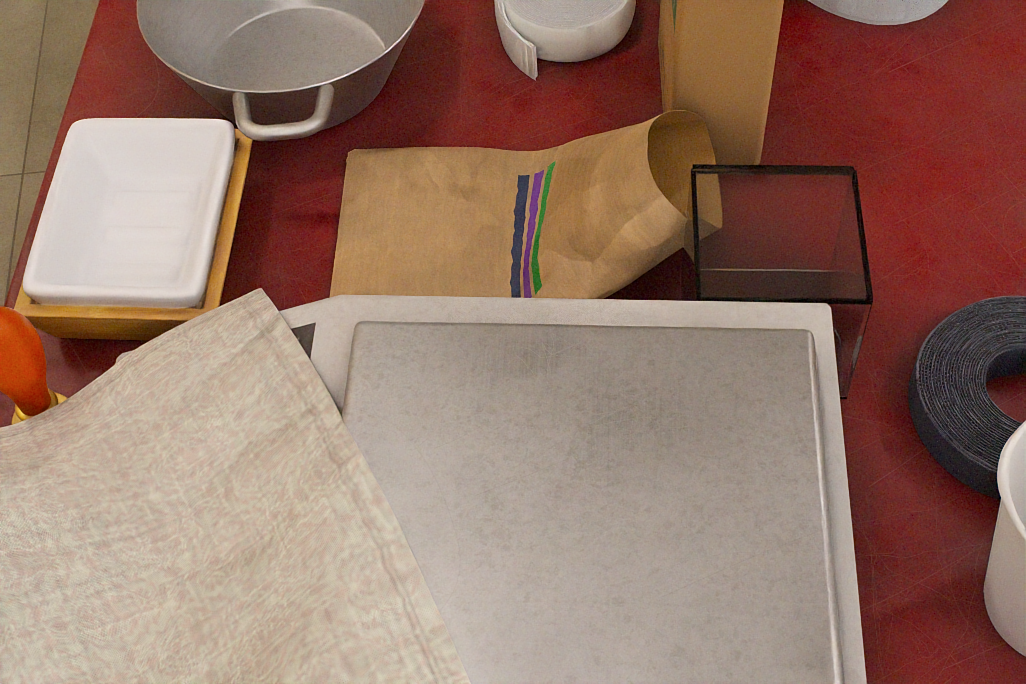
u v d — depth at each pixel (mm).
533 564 550
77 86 843
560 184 752
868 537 659
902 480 676
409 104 826
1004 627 621
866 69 831
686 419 585
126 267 731
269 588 563
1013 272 744
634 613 537
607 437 581
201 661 560
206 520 600
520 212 774
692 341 607
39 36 2228
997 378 707
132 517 604
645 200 684
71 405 674
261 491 596
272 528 580
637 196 687
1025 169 784
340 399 612
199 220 737
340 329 633
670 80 756
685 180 771
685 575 545
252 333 652
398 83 836
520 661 527
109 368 726
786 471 569
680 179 772
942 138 799
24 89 2162
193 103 832
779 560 547
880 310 732
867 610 639
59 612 576
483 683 523
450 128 814
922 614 637
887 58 836
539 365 602
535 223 759
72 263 727
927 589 643
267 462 604
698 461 573
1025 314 703
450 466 575
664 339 608
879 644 629
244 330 656
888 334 724
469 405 592
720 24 710
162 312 699
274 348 641
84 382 722
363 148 807
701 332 609
